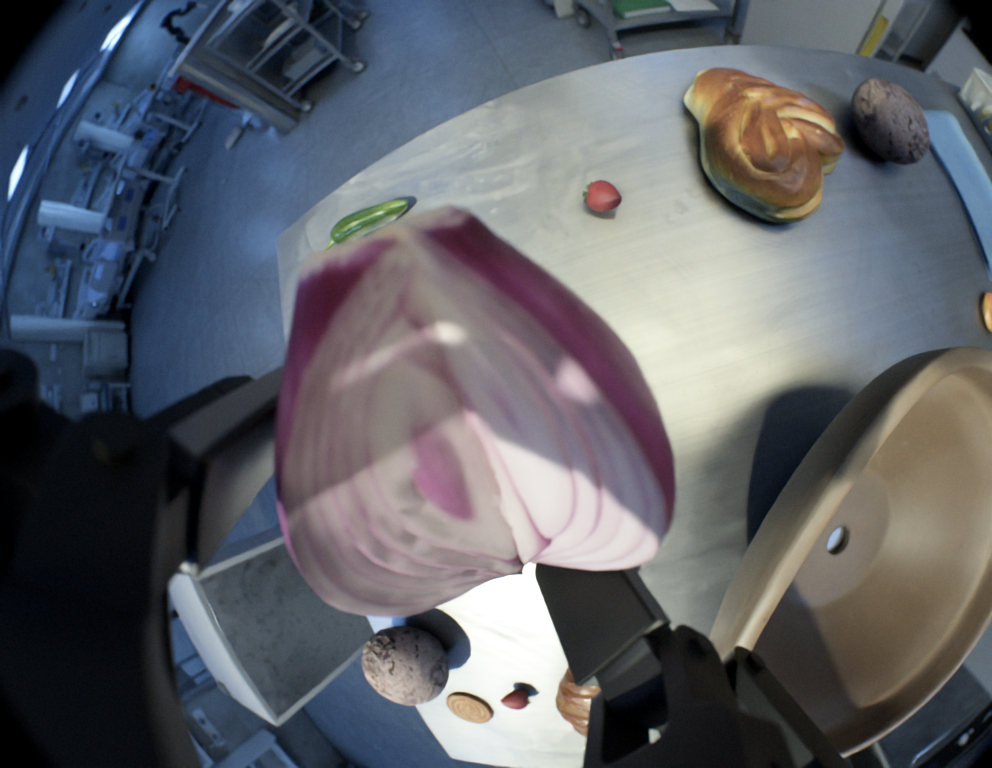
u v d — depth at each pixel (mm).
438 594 64
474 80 1126
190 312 1910
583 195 215
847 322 169
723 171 170
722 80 147
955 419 84
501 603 262
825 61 127
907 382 71
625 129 212
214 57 745
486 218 251
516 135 240
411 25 1228
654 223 213
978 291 95
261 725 1405
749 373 199
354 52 1364
